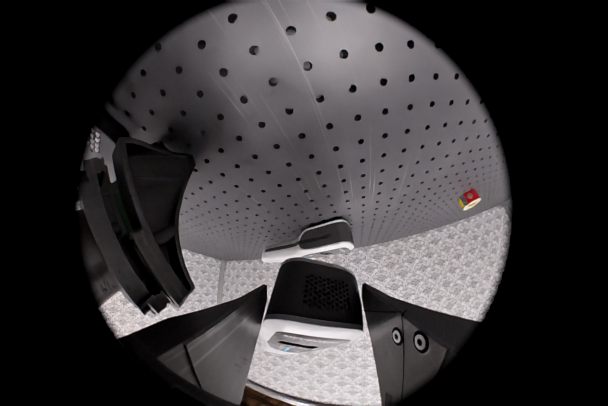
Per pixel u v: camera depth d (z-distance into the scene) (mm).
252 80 66
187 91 62
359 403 176
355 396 200
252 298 66
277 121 95
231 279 662
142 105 56
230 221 254
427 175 138
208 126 92
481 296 162
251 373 365
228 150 116
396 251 406
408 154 115
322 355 335
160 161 72
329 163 135
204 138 101
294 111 88
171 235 65
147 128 75
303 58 55
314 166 139
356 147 116
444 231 337
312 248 241
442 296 254
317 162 134
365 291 73
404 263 374
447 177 136
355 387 222
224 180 153
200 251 546
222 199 188
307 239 258
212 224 268
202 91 71
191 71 51
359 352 295
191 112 77
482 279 184
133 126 67
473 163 100
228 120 90
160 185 71
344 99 78
